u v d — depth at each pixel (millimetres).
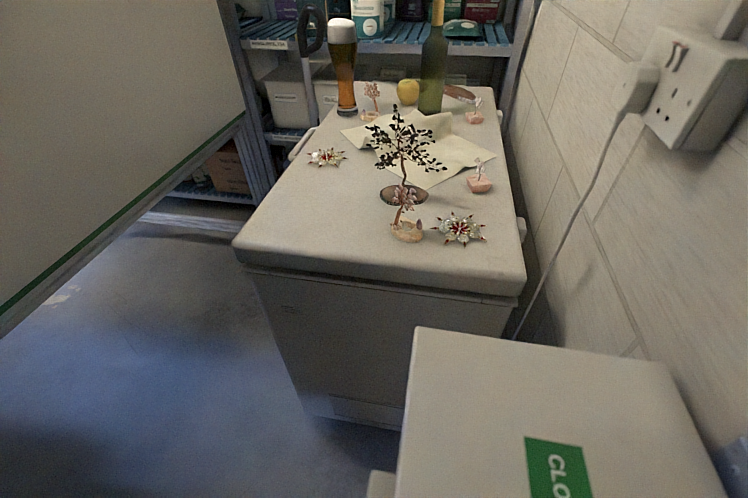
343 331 782
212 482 1085
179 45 952
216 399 1280
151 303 1622
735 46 317
